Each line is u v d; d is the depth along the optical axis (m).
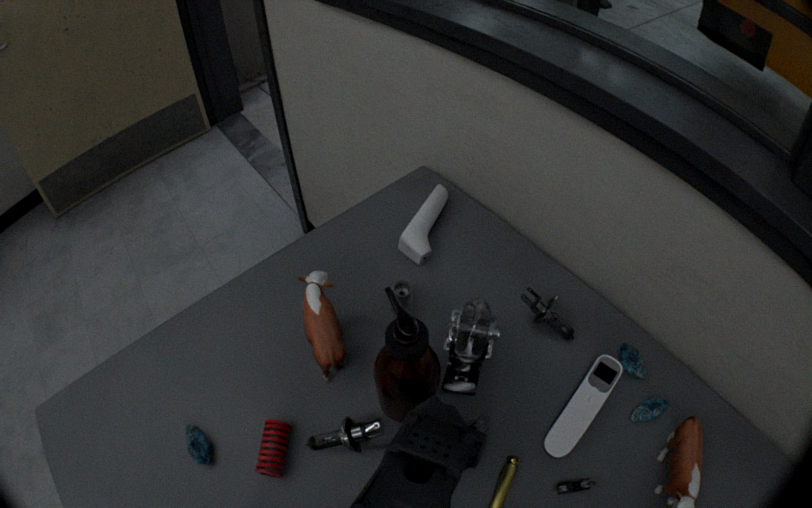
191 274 1.541
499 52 0.495
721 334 0.418
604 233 0.531
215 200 1.819
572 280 0.583
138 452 0.416
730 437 0.380
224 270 1.552
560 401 0.462
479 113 0.617
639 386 0.460
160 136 2.011
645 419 0.420
